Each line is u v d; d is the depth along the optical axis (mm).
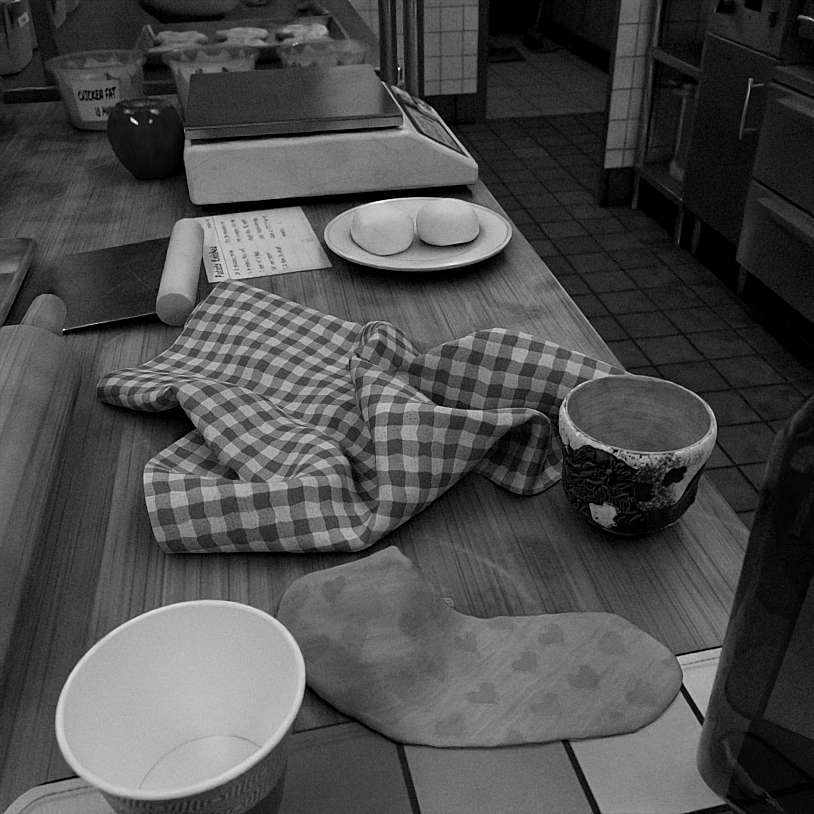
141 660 322
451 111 4345
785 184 2291
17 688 378
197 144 820
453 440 460
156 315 673
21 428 446
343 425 528
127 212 861
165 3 1582
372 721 353
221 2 1610
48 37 1228
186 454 501
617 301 2706
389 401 469
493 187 3599
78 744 287
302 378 577
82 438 536
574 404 454
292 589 400
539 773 338
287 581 430
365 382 489
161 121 905
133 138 901
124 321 665
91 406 566
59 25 1639
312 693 373
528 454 480
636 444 477
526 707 361
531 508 473
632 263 2942
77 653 394
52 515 475
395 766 342
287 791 334
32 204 885
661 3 2972
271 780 291
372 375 493
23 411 457
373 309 675
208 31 1530
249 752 339
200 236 754
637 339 2501
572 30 5754
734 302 2687
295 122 821
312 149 832
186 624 326
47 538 459
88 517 473
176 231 747
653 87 3119
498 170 3780
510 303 680
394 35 1228
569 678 373
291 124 821
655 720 357
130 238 804
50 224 837
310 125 824
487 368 509
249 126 815
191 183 829
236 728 344
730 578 426
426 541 452
